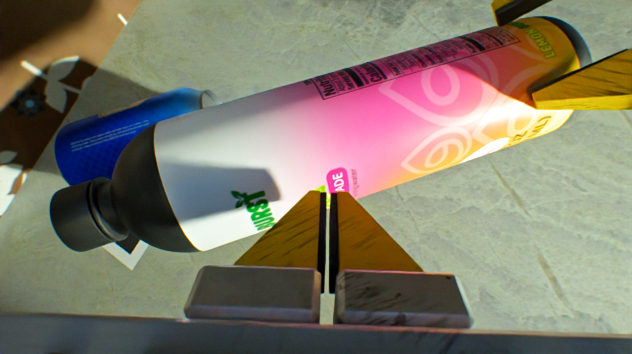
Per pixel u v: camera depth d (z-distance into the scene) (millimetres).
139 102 245
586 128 248
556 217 240
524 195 246
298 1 308
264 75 299
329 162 114
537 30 129
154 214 107
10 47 260
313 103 115
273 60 300
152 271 280
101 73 328
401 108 116
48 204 309
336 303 64
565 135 249
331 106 115
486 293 238
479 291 238
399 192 261
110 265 287
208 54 312
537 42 126
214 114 116
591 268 230
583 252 233
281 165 111
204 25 319
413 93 118
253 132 111
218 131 111
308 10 304
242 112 115
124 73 323
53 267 296
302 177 114
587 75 109
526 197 245
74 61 307
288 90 121
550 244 237
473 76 121
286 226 85
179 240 113
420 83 119
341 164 115
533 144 252
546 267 235
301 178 114
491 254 242
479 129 125
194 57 314
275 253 76
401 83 119
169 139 110
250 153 109
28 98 288
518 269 237
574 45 127
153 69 319
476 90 120
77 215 115
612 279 227
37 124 305
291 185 114
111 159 236
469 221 248
